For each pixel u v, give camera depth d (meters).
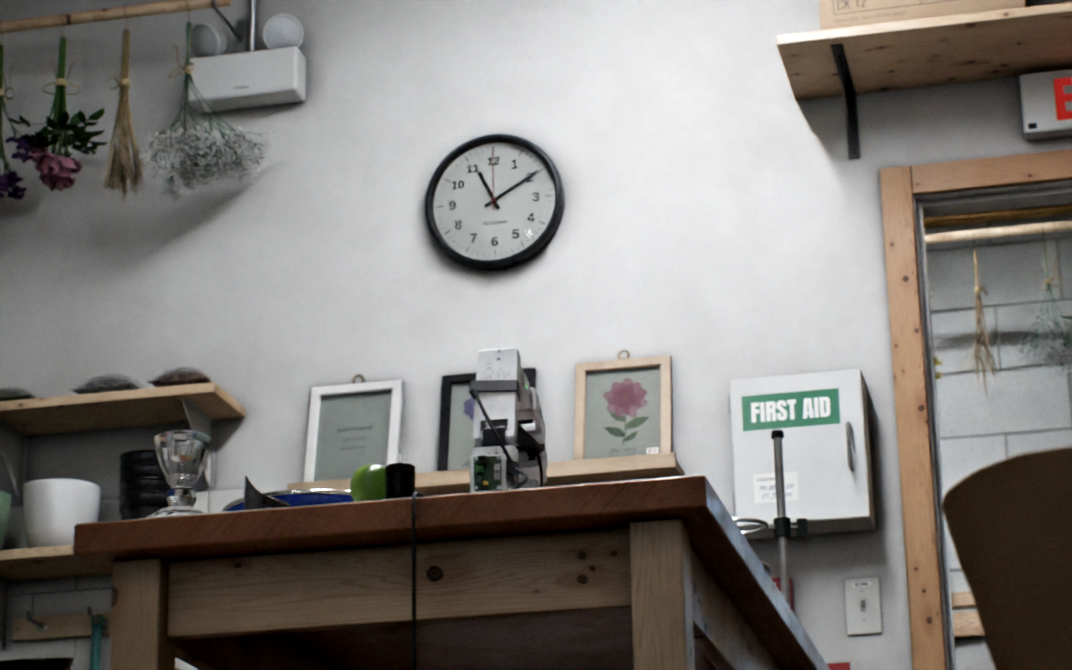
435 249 5.553
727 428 5.278
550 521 2.842
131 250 5.720
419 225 5.579
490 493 2.854
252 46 5.791
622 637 3.466
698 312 5.371
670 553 2.822
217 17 5.857
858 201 5.368
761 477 5.107
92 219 5.767
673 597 2.805
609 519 2.839
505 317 5.466
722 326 5.350
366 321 5.537
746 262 5.382
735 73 5.523
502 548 2.895
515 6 5.693
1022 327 7.580
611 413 5.314
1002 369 7.554
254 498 3.023
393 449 5.371
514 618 3.333
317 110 5.724
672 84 5.548
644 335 5.382
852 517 5.041
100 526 2.948
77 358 5.666
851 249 5.338
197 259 5.676
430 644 3.484
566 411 5.369
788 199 5.405
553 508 2.831
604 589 2.853
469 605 2.882
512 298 5.476
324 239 5.621
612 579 2.854
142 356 5.632
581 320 5.425
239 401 5.545
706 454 5.271
